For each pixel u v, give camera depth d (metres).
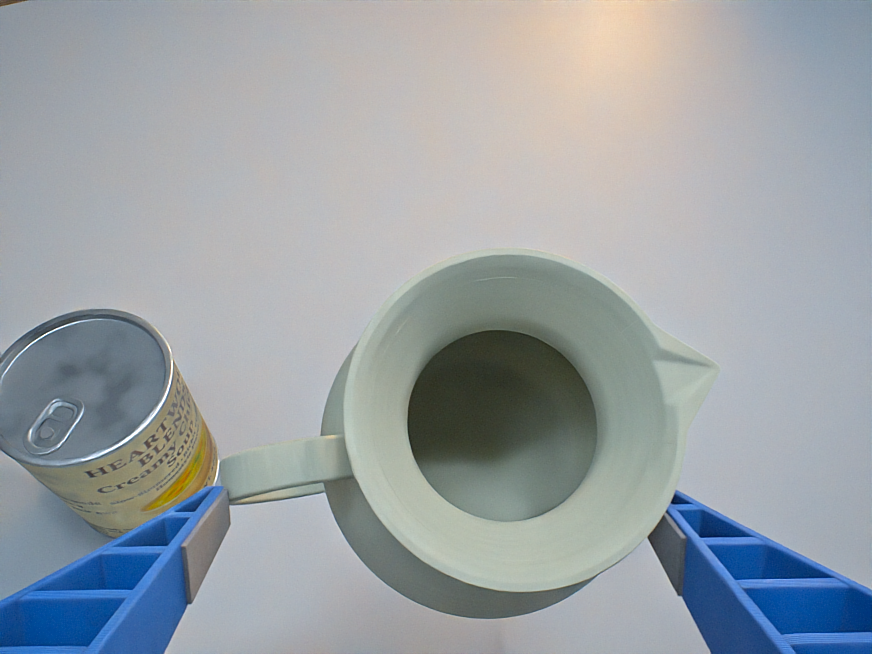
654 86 0.642
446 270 0.148
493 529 0.143
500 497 0.219
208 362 0.439
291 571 0.369
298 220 0.515
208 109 0.581
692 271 0.512
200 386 0.429
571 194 0.551
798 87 0.657
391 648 0.350
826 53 0.694
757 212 0.553
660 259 0.517
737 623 0.108
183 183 0.529
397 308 0.145
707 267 0.515
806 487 0.417
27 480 0.387
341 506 0.175
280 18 0.665
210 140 0.559
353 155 0.560
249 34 0.646
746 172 0.581
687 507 0.142
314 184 0.538
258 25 0.656
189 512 0.142
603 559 0.131
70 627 0.112
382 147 0.568
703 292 0.501
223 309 0.464
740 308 0.495
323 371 0.441
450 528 0.139
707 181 0.571
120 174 0.530
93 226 0.498
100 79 0.594
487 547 0.137
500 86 0.626
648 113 0.618
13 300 0.457
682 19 0.713
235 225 0.508
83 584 0.123
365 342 0.141
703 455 0.425
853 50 0.701
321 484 0.189
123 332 0.326
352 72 0.623
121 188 0.522
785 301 0.501
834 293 0.509
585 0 0.721
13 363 0.313
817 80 0.666
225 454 0.404
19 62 0.600
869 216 0.560
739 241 0.533
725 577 0.114
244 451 0.156
